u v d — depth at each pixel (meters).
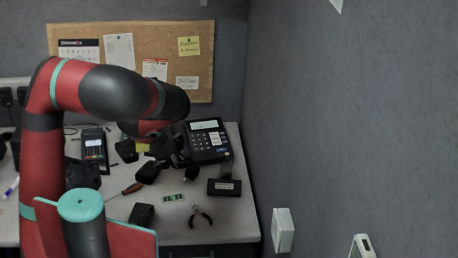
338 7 0.862
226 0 1.812
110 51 1.856
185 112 1.316
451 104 0.519
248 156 1.933
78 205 0.859
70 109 0.993
